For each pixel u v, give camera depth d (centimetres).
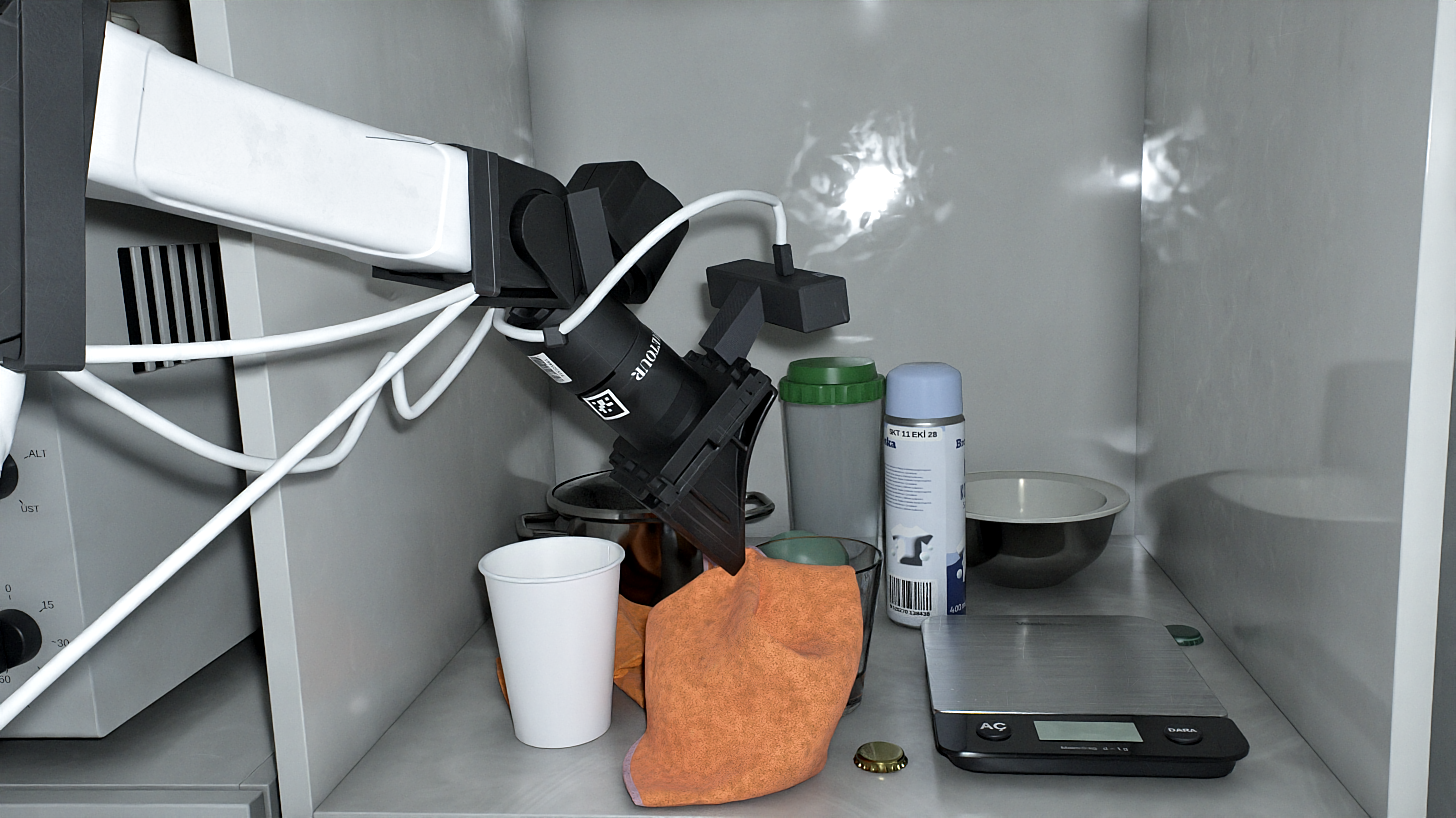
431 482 83.2
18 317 37.8
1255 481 76.8
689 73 108.3
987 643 80.2
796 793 64.8
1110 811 61.9
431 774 68.7
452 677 83.1
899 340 110.6
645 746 69.9
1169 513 98.4
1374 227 58.7
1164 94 97.9
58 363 38.3
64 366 38.5
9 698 39.2
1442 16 52.3
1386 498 57.9
